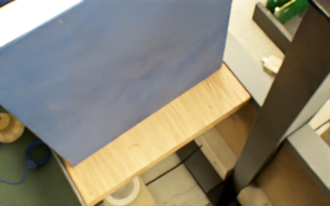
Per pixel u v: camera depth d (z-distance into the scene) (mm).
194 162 1011
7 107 348
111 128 526
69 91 389
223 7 447
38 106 377
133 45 394
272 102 506
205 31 467
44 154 1041
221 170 940
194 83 582
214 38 499
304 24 354
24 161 1037
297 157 561
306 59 382
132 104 506
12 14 308
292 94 447
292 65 411
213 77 596
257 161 702
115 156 558
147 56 429
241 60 606
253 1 1192
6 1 316
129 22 358
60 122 428
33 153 1044
